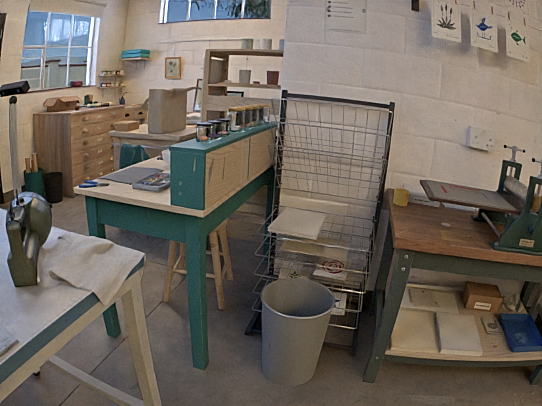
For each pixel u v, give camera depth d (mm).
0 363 368
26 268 566
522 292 1636
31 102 3206
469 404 1179
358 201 1830
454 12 1308
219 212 1440
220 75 2545
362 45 1598
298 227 1571
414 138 1663
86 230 2686
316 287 1474
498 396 1180
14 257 548
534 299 1634
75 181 3357
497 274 1130
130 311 793
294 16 1640
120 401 960
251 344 1638
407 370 1458
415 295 1731
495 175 1583
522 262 1043
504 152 1537
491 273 1136
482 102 1504
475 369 1400
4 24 2437
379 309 1659
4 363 376
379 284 1833
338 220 1887
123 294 737
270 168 2140
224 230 2046
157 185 1378
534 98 1396
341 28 1595
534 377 1174
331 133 1768
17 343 425
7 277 593
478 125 1544
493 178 1591
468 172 1627
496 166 1569
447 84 1535
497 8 1315
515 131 1485
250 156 1567
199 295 1305
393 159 1721
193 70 4455
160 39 4443
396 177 1743
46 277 624
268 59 4170
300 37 1668
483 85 1477
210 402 1254
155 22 4388
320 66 1687
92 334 1537
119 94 4805
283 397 1313
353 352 1564
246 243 2733
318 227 1586
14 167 791
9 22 2497
